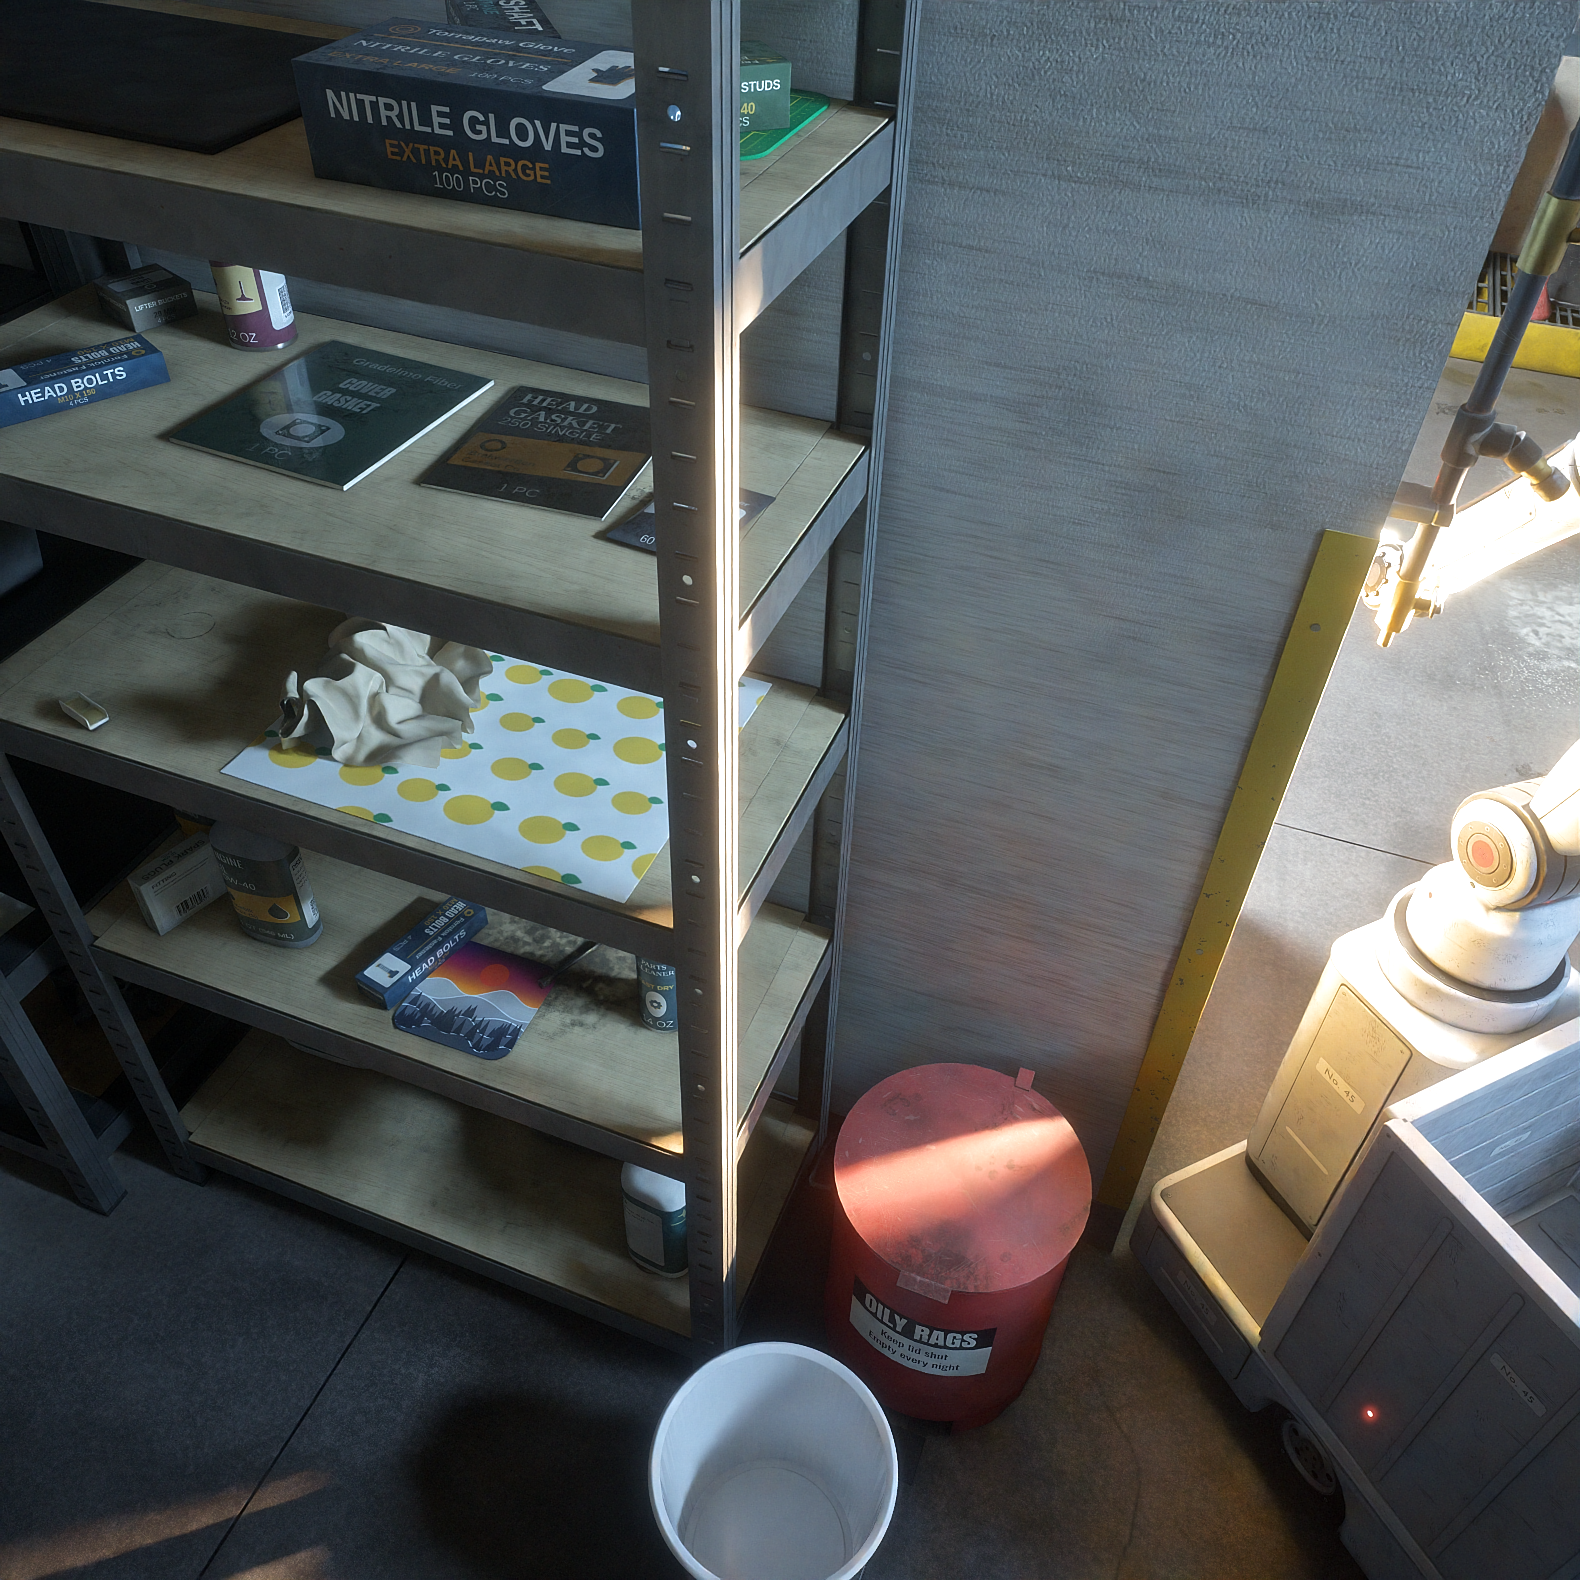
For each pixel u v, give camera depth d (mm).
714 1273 1594
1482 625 3228
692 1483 1675
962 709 1463
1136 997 1646
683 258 789
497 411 1257
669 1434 1541
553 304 844
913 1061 1891
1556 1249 1792
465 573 1061
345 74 855
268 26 1189
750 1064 1554
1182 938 1557
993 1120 1667
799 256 925
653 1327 1761
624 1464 1748
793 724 1435
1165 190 1063
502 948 1673
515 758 1379
